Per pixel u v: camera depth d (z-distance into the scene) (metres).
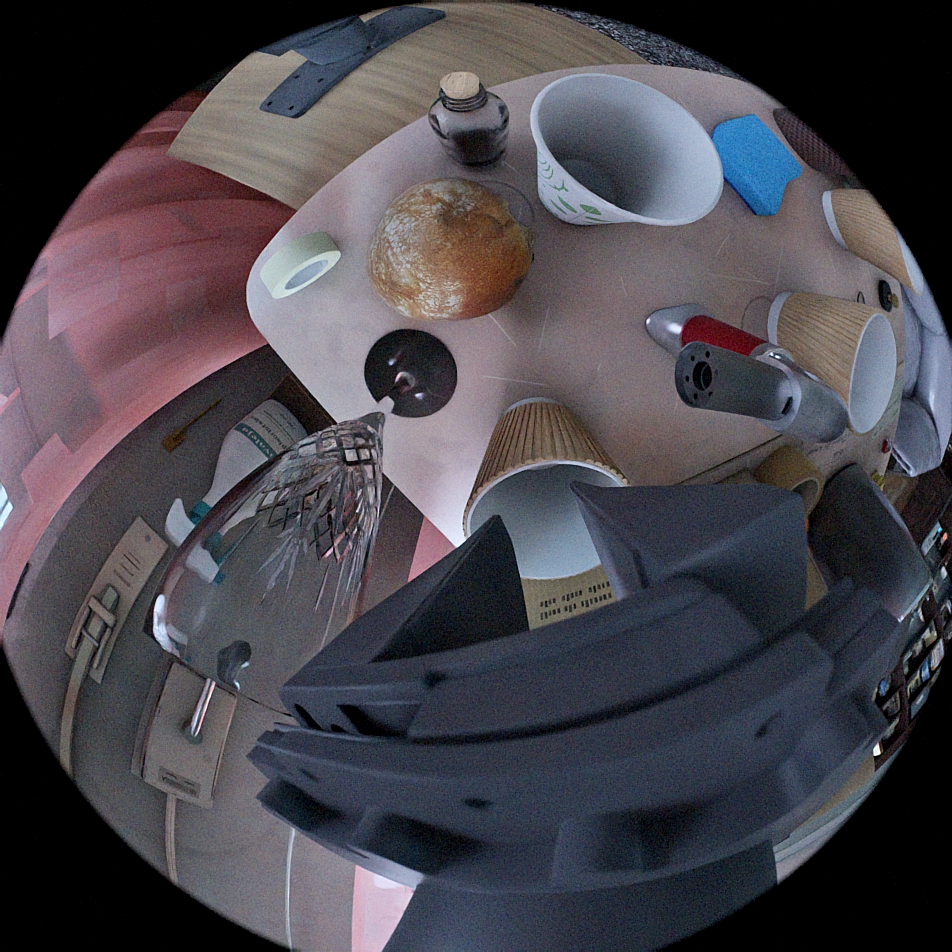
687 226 0.125
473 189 0.108
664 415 0.231
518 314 0.193
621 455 0.262
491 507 0.221
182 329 0.219
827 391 0.063
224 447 0.312
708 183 0.051
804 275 0.107
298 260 0.127
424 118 0.090
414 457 0.281
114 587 0.160
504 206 0.118
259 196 0.342
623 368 0.210
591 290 0.175
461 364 0.221
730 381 0.068
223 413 0.382
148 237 0.095
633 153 0.074
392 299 0.154
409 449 0.276
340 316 0.197
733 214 0.102
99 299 0.077
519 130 0.097
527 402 0.227
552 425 0.175
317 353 0.217
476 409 0.246
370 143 0.121
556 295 0.181
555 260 0.164
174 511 0.228
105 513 0.174
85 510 0.145
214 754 0.154
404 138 0.103
